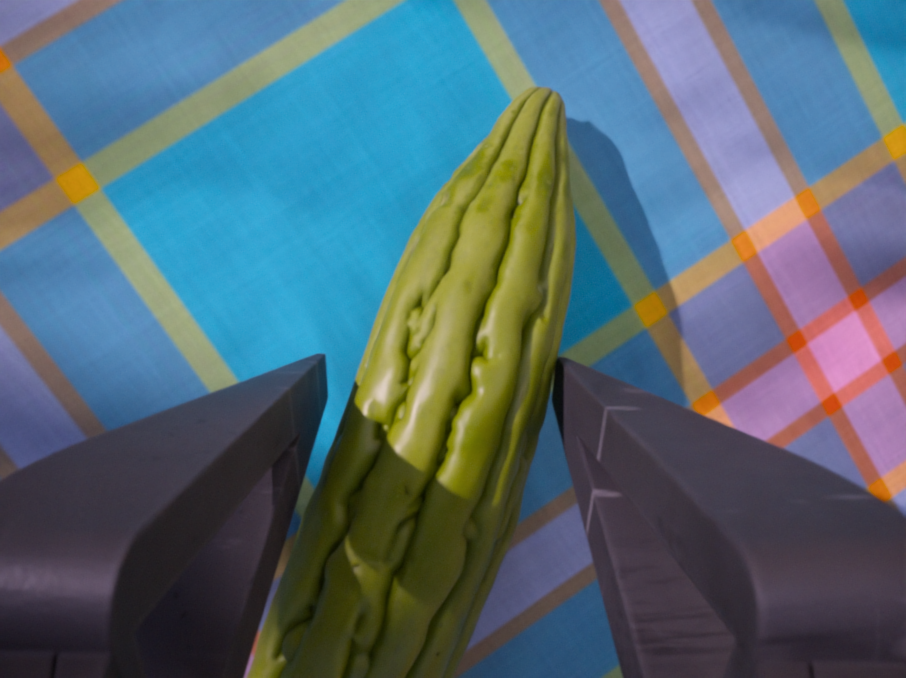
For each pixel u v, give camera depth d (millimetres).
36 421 150
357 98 153
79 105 145
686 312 169
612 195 163
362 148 154
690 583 112
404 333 131
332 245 155
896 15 169
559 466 168
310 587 130
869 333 176
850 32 168
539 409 138
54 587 69
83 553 71
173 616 106
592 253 164
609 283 165
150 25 145
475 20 155
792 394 175
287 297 155
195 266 151
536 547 169
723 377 172
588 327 165
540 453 167
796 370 174
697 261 168
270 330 155
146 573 76
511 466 131
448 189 139
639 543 116
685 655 104
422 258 133
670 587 111
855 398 177
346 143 153
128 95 146
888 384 178
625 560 114
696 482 87
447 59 155
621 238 165
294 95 151
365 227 156
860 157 171
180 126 148
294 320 155
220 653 102
